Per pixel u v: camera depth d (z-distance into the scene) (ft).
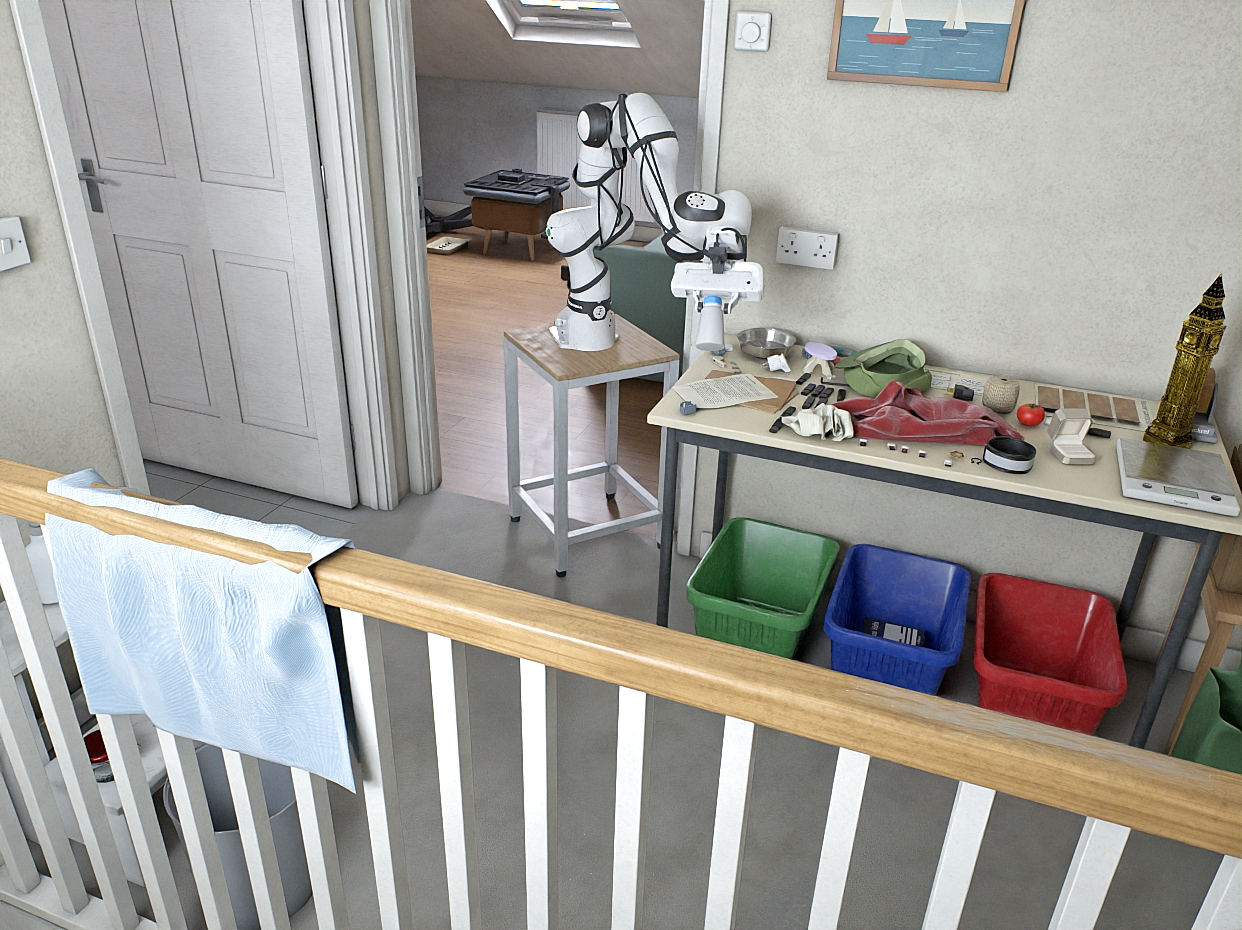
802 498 9.220
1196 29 6.603
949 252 7.794
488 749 7.469
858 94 7.536
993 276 7.752
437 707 3.951
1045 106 7.118
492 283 17.752
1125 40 6.773
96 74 9.278
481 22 18.026
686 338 9.313
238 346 10.131
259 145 8.959
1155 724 7.928
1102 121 7.030
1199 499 6.101
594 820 6.890
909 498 8.827
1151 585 8.365
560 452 8.884
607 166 8.237
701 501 9.640
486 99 20.525
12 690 5.251
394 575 3.755
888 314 8.182
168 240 9.832
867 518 9.065
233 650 4.091
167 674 4.412
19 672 5.730
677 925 6.167
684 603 9.213
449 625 3.648
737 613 7.840
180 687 4.444
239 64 8.668
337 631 4.211
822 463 6.927
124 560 4.159
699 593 7.950
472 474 11.335
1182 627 6.478
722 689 3.305
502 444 12.039
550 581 9.469
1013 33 6.937
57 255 6.213
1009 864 6.657
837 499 9.092
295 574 3.829
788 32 7.527
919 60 7.237
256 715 4.278
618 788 3.773
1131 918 6.307
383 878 4.616
